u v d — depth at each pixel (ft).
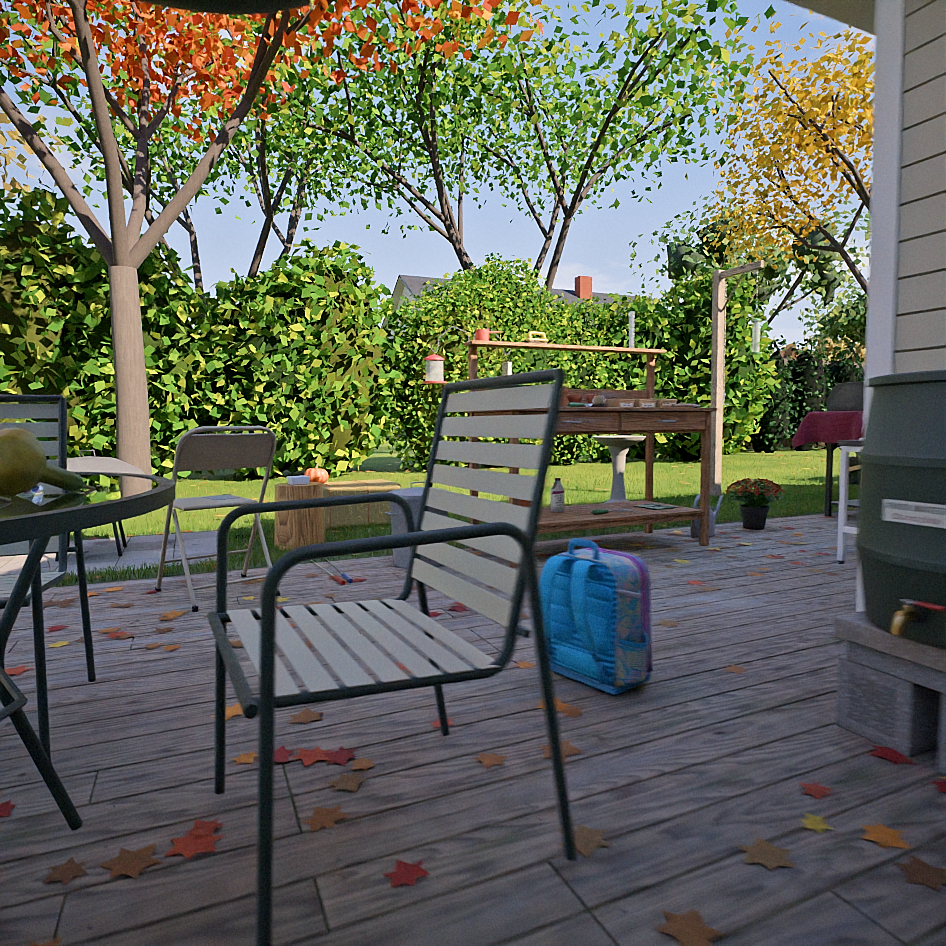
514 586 3.702
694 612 8.907
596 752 5.149
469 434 4.617
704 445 13.452
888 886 3.610
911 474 4.674
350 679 3.293
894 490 4.812
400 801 4.501
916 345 6.408
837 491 22.511
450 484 4.727
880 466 4.941
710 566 11.714
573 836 3.817
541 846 4.006
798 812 4.319
